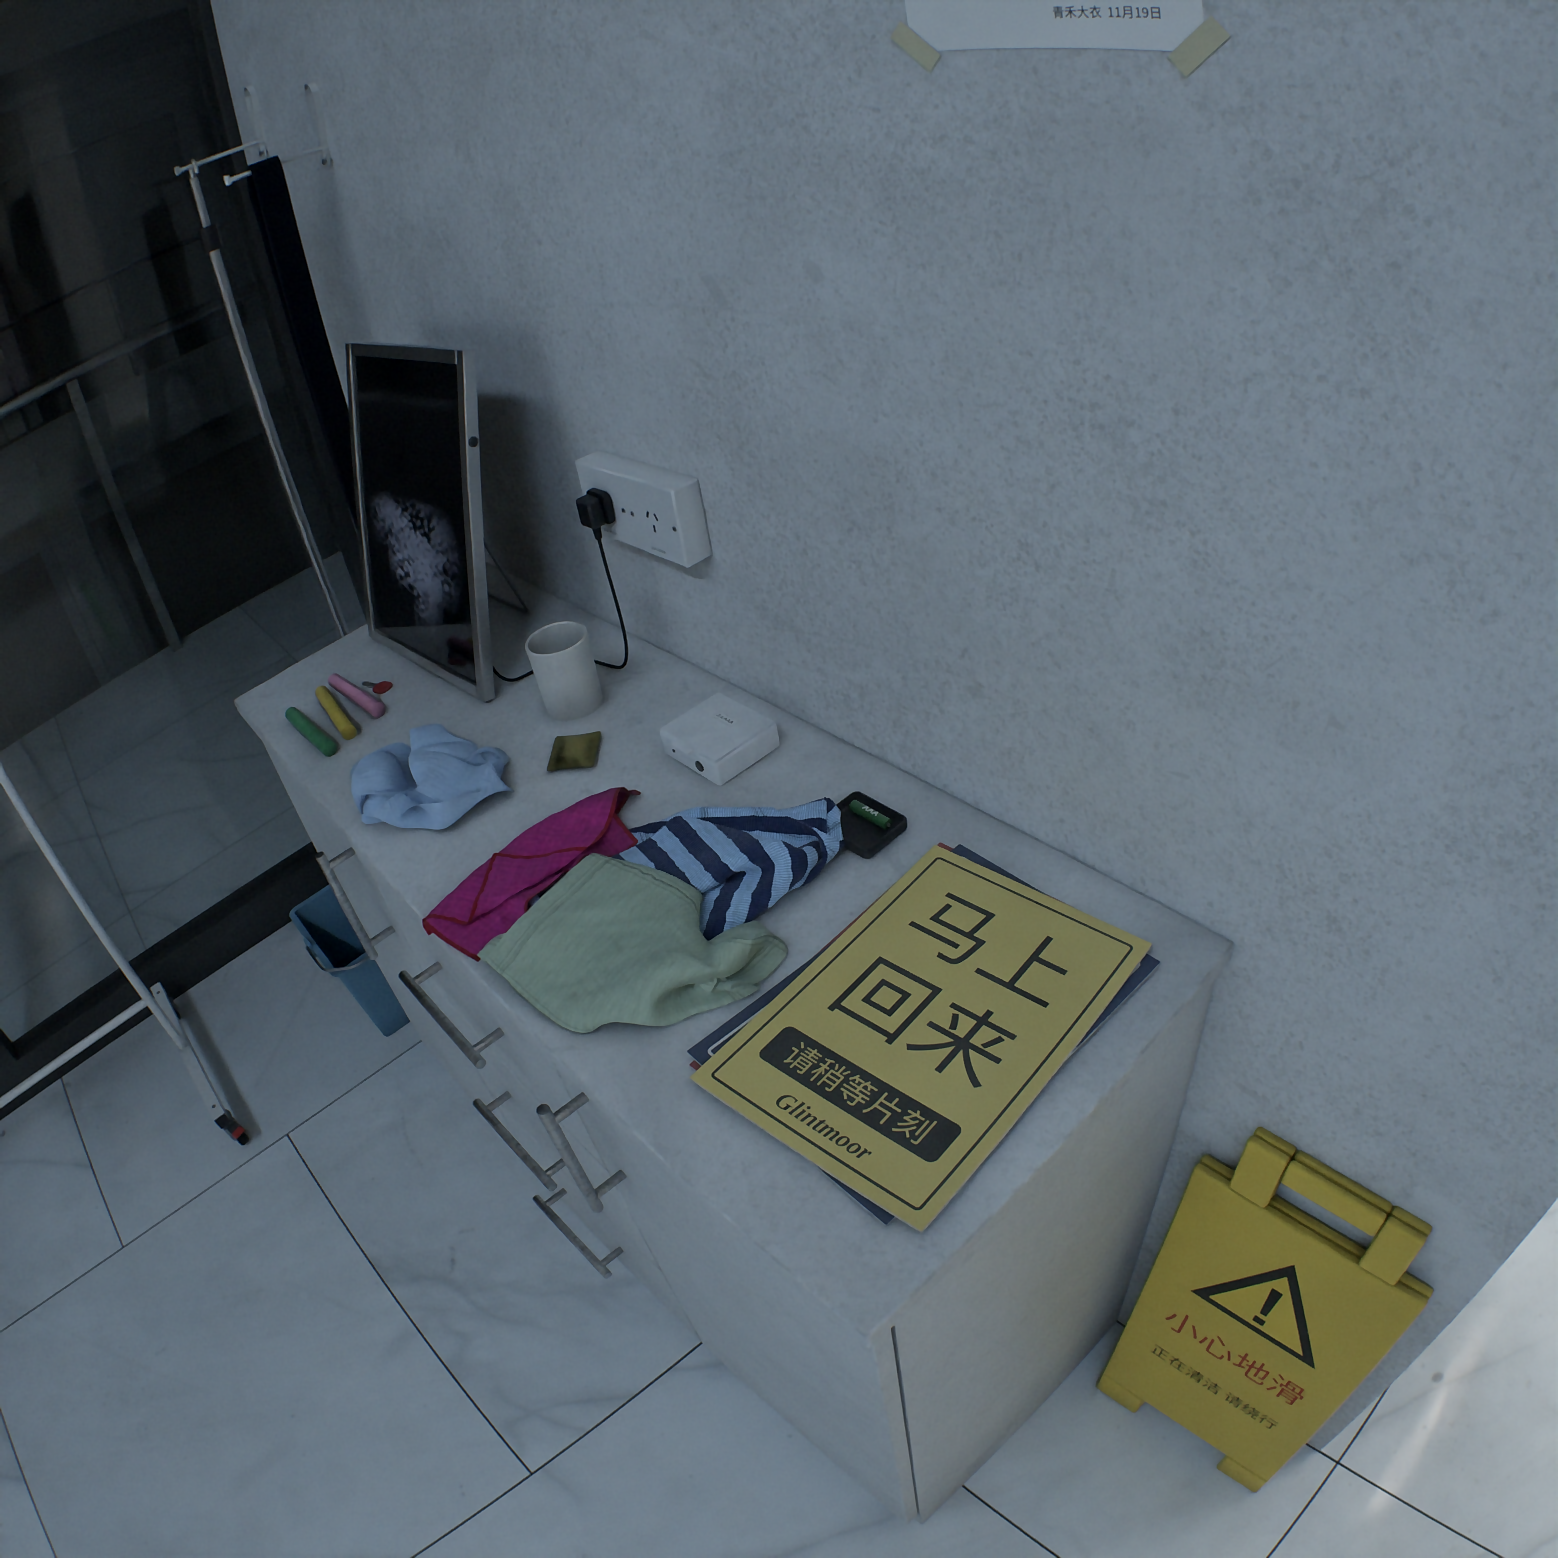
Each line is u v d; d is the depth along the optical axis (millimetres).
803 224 740
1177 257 540
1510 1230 678
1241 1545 991
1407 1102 720
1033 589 776
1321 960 731
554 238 979
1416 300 444
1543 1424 975
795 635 1040
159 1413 1278
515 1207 1575
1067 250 593
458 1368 1354
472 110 955
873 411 800
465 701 1227
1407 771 598
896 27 573
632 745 1109
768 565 1013
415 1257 1512
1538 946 567
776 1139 723
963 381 717
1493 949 599
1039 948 811
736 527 1018
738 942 818
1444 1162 712
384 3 954
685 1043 801
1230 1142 921
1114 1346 1262
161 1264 1508
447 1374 1347
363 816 1076
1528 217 369
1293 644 624
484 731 1171
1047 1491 1115
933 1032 765
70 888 1522
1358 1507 983
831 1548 1098
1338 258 465
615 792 1014
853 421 822
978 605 830
